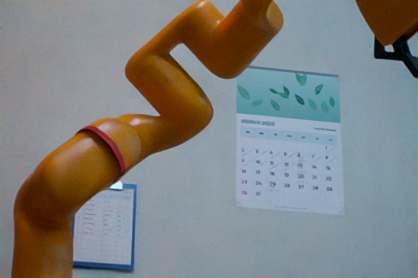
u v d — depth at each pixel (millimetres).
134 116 1825
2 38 2958
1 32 2966
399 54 1564
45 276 1620
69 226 1721
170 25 1827
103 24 3036
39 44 2970
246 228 2833
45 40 2980
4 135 2829
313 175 2938
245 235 2824
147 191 2830
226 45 1795
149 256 2750
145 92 1837
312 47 3127
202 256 2776
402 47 1583
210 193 2860
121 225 2761
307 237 2852
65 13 3030
